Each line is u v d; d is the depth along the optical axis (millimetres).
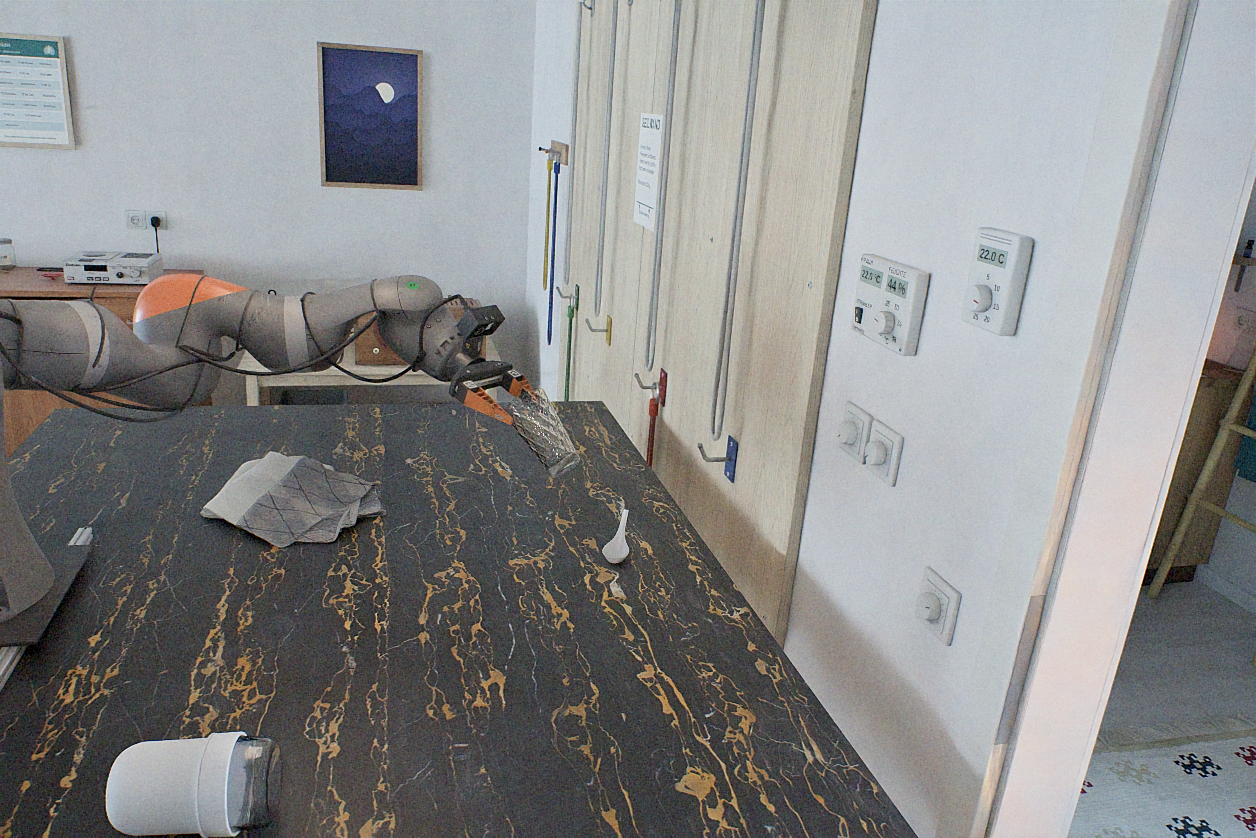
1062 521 1036
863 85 1419
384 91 4206
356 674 1236
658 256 2239
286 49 4051
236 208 4215
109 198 4063
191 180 4126
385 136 4272
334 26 4070
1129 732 2732
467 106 4330
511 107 4384
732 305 1789
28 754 1041
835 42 1460
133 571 1442
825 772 1118
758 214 1770
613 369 2883
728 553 1958
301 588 1434
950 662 1239
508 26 4259
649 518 1772
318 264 4393
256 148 4153
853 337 1478
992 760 1140
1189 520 3450
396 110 4247
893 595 1376
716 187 1985
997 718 1121
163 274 4092
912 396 1317
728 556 1959
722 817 1034
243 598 1393
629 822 1017
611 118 2848
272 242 4305
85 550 1441
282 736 1107
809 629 1650
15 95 3830
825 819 1043
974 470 1182
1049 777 1162
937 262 1251
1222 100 891
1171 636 3287
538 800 1039
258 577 1455
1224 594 3613
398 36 4152
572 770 1090
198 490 1740
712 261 2017
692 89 2120
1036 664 1088
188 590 1403
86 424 2015
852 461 1489
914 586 1321
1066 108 1008
